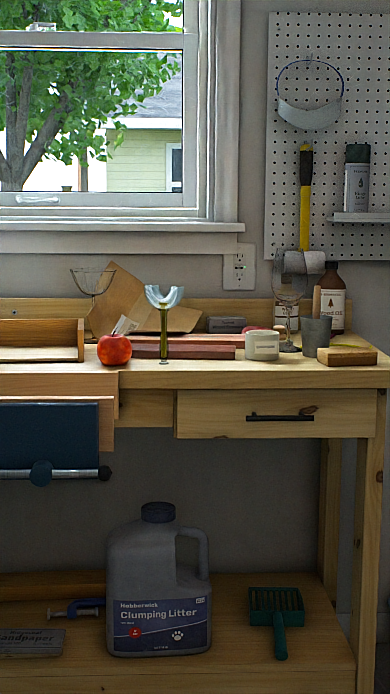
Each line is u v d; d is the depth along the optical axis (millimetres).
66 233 2258
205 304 2290
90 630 2096
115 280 2196
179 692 1954
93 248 2268
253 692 1963
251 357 1891
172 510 1975
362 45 2208
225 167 2253
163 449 2380
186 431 1824
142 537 1949
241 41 2213
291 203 2265
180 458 2387
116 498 2397
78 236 2261
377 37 2206
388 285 2336
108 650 1989
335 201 2270
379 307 2345
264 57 2222
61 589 2249
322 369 1802
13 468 1532
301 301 2301
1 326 1978
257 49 2218
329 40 2202
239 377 1790
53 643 1987
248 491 2412
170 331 2061
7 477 1508
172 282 2306
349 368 1815
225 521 2424
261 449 2394
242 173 2268
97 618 2155
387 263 2326
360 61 2214
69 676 1935
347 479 2421
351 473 2419
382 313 2348
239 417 1824
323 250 2289
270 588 2246
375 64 2217
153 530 1957
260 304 2297
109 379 1757
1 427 1519
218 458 2392
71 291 2296
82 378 1754
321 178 2258
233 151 2241
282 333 2075
